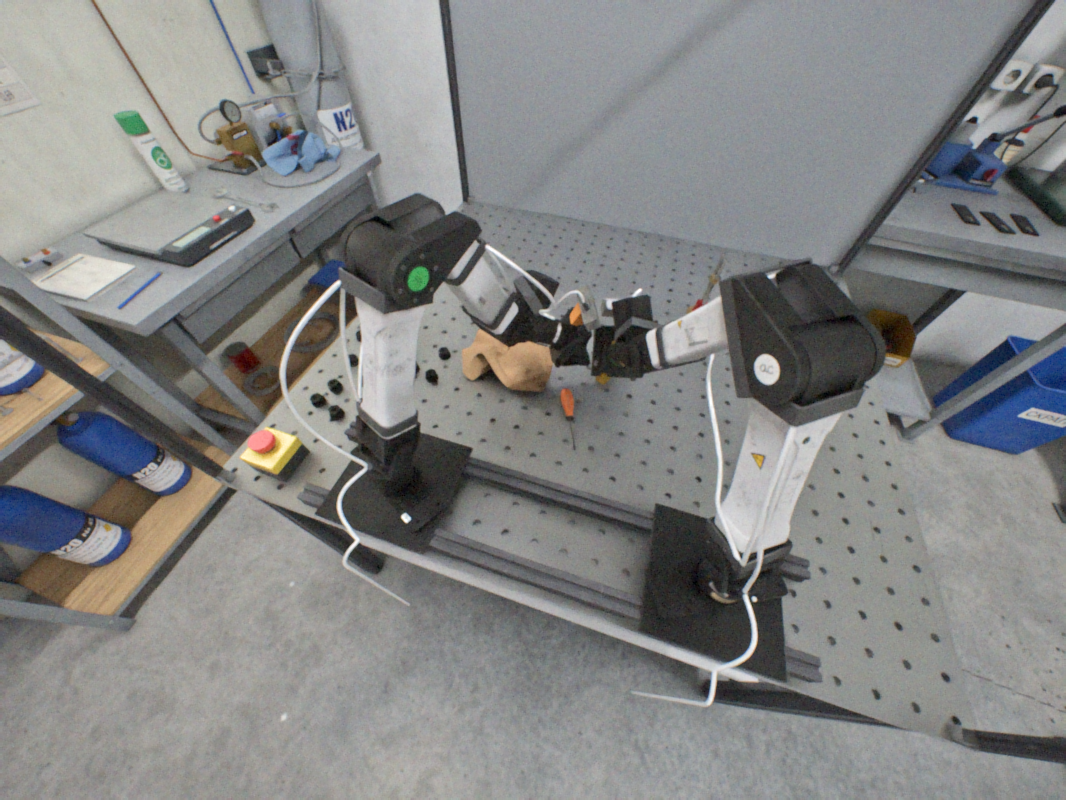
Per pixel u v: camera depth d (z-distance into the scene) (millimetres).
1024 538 1426
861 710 492
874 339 306
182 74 1260
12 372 870
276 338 1753
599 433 744
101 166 1132
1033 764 1033
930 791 1000
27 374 897
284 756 1017
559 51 920
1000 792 998
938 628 551
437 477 640
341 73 1571
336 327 1770
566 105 1003
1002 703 1117
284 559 1323
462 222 385
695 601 526
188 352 1057
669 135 984
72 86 1030
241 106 1338
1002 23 682
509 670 1148
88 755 1002
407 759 1021
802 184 975
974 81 748
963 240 1024
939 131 818
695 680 1143
